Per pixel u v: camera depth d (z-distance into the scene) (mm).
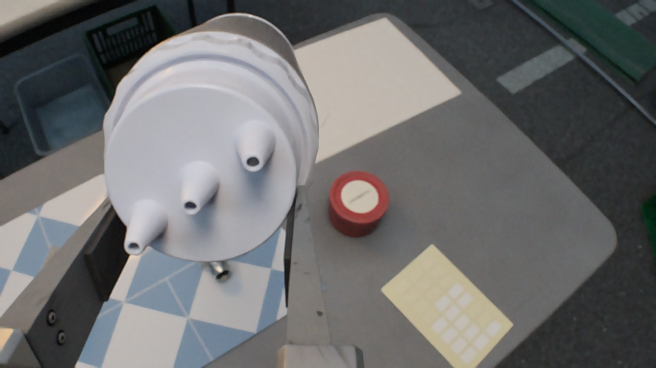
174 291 554
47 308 88
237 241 124
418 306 571
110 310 533
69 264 99
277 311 553
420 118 735
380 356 536
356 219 573
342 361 75
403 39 828
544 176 695
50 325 89
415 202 652
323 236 613
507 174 691
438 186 669
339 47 802
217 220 121
